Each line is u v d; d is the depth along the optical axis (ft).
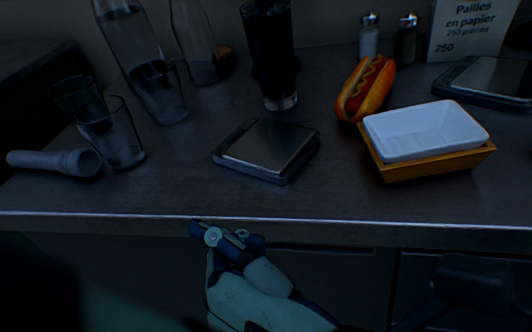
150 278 2.004
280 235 1.351
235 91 2.138
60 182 1.724
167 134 1.894
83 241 1.828
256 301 0.661
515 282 1.396
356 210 1.255
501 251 1.177
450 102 1.375
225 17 2.418
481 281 0.442
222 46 2.434
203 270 1.822
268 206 1.348
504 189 1.212
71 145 1.982
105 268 2.014
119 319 0.175
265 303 0.655
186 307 2.211
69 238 1.831
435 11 1.779
